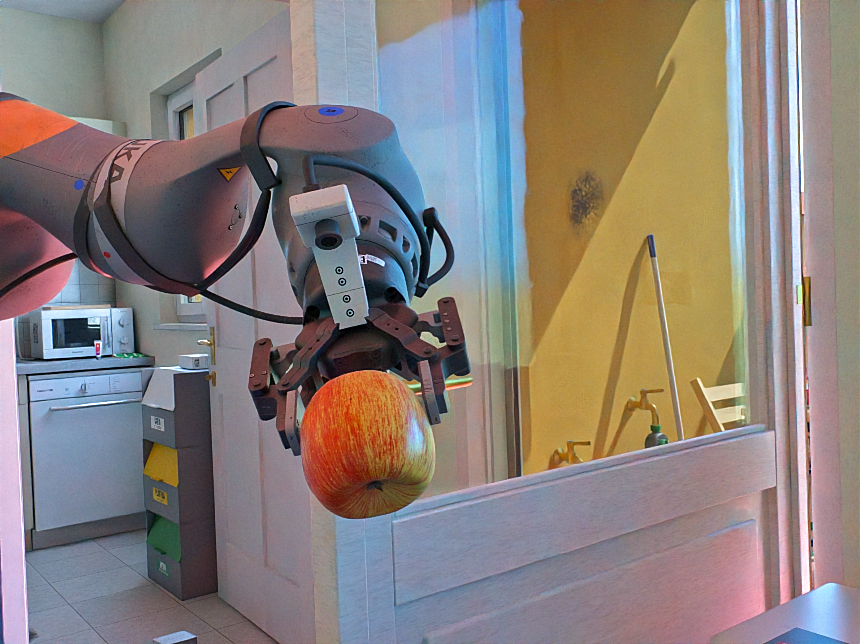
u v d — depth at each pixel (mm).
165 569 3420
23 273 832
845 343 1475
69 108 4672
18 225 807
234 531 3169
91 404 4111
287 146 647
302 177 651
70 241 755
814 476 1531
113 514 4233
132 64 4404
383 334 527
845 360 1476
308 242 526
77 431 4129
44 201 742
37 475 4018
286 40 2566
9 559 1943
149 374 3607
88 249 746
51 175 739
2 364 1934
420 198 692
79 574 3677
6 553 1939
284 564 2794
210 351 3245
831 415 1500
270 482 2862
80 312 4324
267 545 2908
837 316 1484
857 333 1457
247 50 2821
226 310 3135
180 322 4290
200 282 771
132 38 4384
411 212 633
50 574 3694
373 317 535
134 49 4368
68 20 4672
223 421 3212
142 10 4244
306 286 586
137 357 4292
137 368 4310
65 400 4095
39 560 3910
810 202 1513
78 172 736
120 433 4254
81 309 4357
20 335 4510
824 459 1514
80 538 4217
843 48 1455
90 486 4166
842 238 1470
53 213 743
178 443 3280
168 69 3999
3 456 1935
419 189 695
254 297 2887
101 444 4198
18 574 1955
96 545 4120
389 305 561
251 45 2791
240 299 3014
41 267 833
